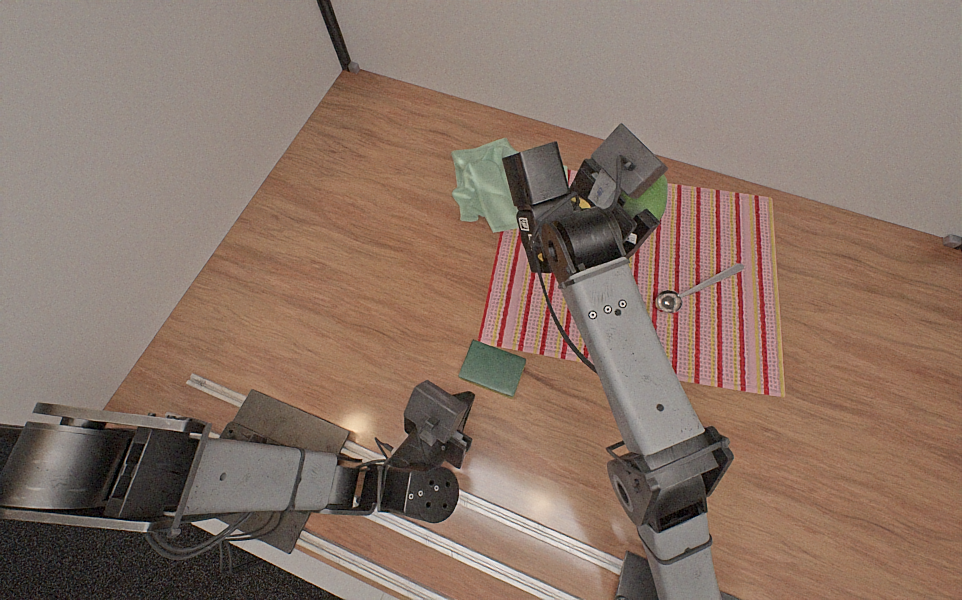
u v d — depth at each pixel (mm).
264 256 864
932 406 740
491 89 957
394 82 1035
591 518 683
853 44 631
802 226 874
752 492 693
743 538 670
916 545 663
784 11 627
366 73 1047
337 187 924
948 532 669
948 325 793
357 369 776
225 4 714
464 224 886
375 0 868
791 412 739
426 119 991
